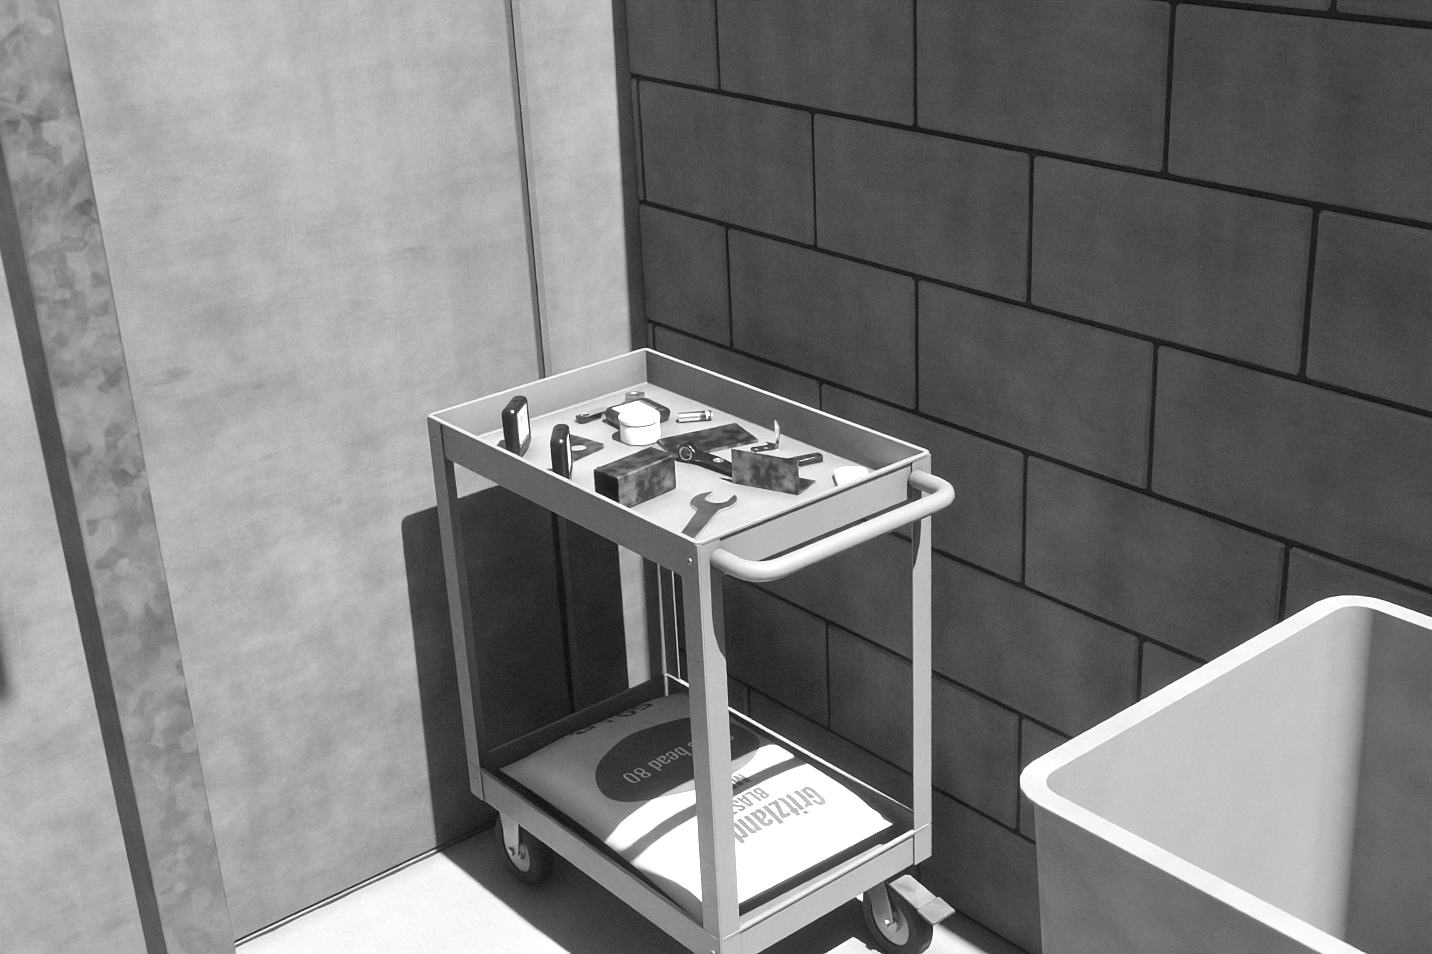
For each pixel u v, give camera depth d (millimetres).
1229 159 2006
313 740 2777
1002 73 2223
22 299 1373
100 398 1405
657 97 2771
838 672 2837
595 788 2682
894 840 2589
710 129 2694
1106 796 1745
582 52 2747
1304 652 1922
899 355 2516
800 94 2518
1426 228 1854
